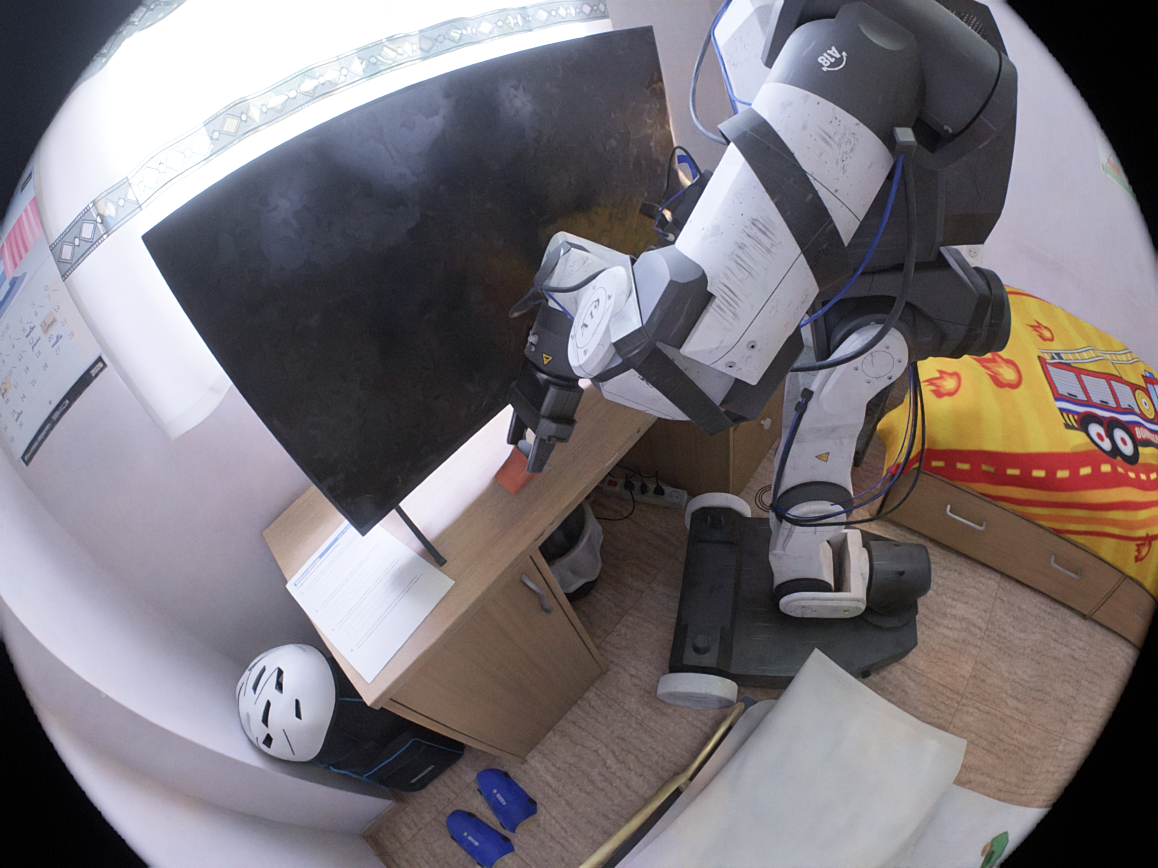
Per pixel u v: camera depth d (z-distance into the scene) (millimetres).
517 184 718
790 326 261
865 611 1015
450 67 787
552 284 487
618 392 335
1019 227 1101
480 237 710
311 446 625
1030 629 922
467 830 964
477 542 768
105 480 624
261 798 669
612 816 973
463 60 784
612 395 345
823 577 954
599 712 1186
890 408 1649
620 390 330
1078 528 761
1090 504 707
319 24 565
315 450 631
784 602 990
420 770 980
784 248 228
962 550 1151
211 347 473
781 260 231
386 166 553
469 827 972
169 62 406
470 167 645
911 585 896
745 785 562
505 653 835
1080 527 754
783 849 457
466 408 818
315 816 804
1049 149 801
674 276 251
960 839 399
